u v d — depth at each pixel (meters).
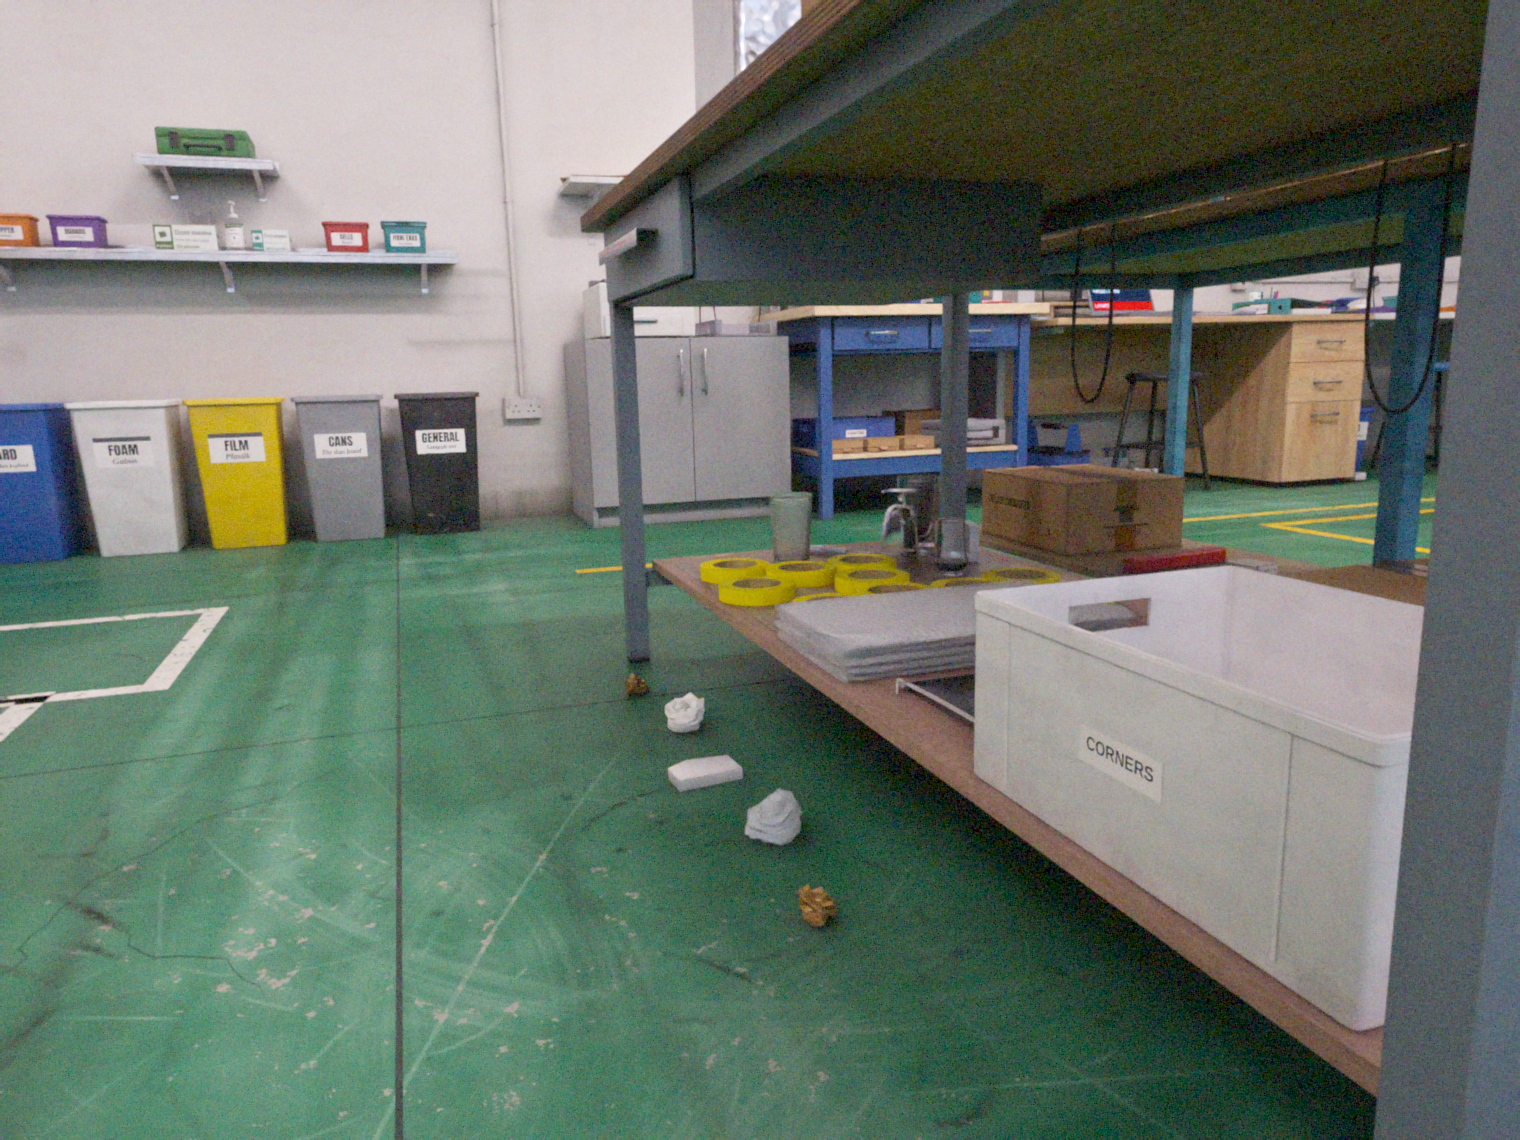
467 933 1.074
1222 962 0.642
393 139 3.898
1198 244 1.673
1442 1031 0.438
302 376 3.938
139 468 3.518
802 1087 0.830
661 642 2.219
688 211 1.409
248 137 3.562
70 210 3.619
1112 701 0.738
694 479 3.981
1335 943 0.572
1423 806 0.437
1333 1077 0.829
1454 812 0.424
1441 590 0.421
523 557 3.322
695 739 1.624
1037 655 0.822
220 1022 0.938
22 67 3.510
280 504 3.685
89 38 3.554
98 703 1.897
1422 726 0.434
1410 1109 0.456
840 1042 0.884
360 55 3.817
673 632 2.302
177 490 3.653
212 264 3.781
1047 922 1.065
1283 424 4.500
